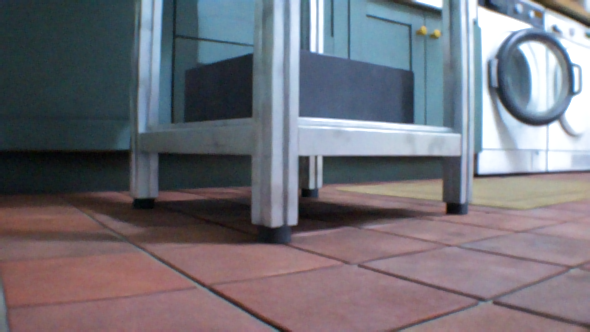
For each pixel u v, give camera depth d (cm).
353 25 155.5
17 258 45.8
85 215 80.3
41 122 105.7
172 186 131.2
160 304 34.3
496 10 205.4
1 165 106.7
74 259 46.9
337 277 42.8
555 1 227.5
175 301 35.2
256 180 59.1
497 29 206.4
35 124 104.9
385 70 81.2
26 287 36.2
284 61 58.4
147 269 44.4
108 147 114.6
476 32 192.2
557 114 204.3
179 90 124.2
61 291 35.9
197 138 70.2
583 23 262.5
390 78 82.0
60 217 74.7
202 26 127.0
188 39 125.0
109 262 46.4
